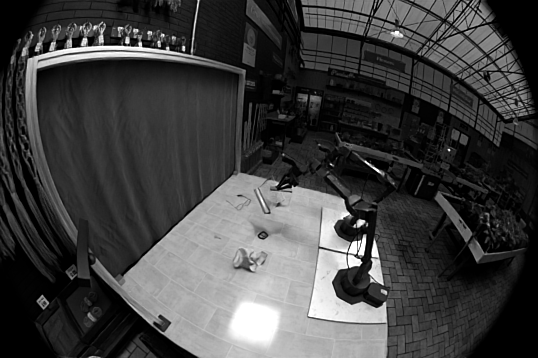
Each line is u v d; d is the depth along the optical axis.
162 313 0.433
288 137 5.412
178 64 0.653
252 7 1.869
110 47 0.286
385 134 4.830
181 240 0.813
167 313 0.441
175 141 0.800
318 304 0.544
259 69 2.878
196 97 0.850
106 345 0.287
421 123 5.892
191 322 0.436
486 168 3.922
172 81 0.657
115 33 0.536
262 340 0.411
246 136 2.574
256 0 1.899
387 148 2.779
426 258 1.337
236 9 1.582
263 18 2.327
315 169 0.717
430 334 0.448
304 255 0.813
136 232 0.625
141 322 0.661
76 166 0.328
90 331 0.241
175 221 0.907
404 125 6.348
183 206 0.973
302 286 0.644
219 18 1.395
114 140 0.461
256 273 0.699
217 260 0.740
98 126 0.385
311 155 4.441
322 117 7.798
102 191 0.439
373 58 3.216
